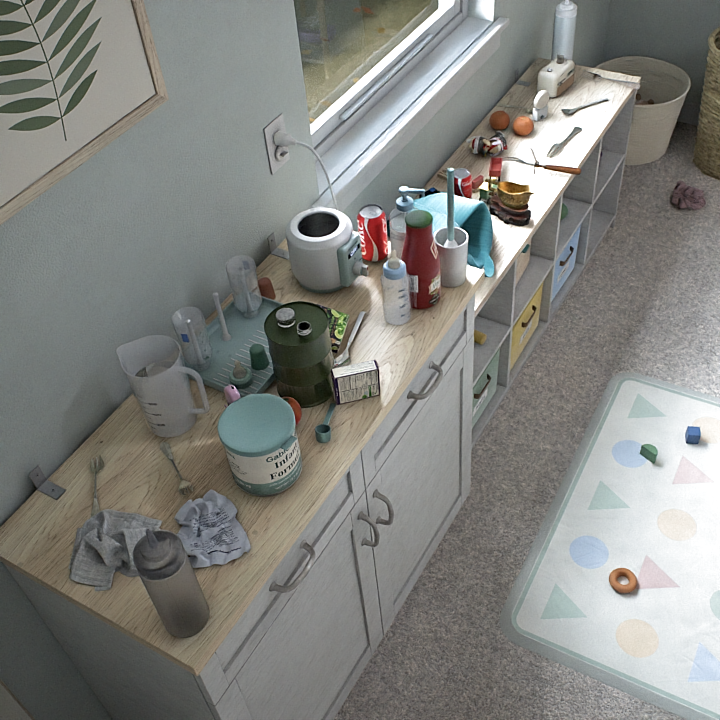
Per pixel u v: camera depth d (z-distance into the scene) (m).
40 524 1.510
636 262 3.238
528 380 2.871
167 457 1.593
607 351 2.936
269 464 1.454
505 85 2.955
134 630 1.359
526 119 2.722
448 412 2.073
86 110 1.382
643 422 2.706
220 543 1.448
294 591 1.595
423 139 2.530
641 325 3.009
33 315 1.443
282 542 1.450
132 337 1.682
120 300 1.618
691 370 2.850
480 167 2.648
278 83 1.825
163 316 1.745
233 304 1.849
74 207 1.444
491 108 2.912
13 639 1.668
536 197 2.524
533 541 2.452
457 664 2.220
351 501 1.692
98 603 1.396
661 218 3.406
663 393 2.781
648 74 3.711
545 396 2.818
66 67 1.321
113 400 1.695
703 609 2.267
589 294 3.136
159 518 1.501
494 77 2.846
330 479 1.532
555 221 2.660
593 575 2.357
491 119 2.763
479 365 2.477
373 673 2.220
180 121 1.600
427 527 2.237
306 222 1.852
